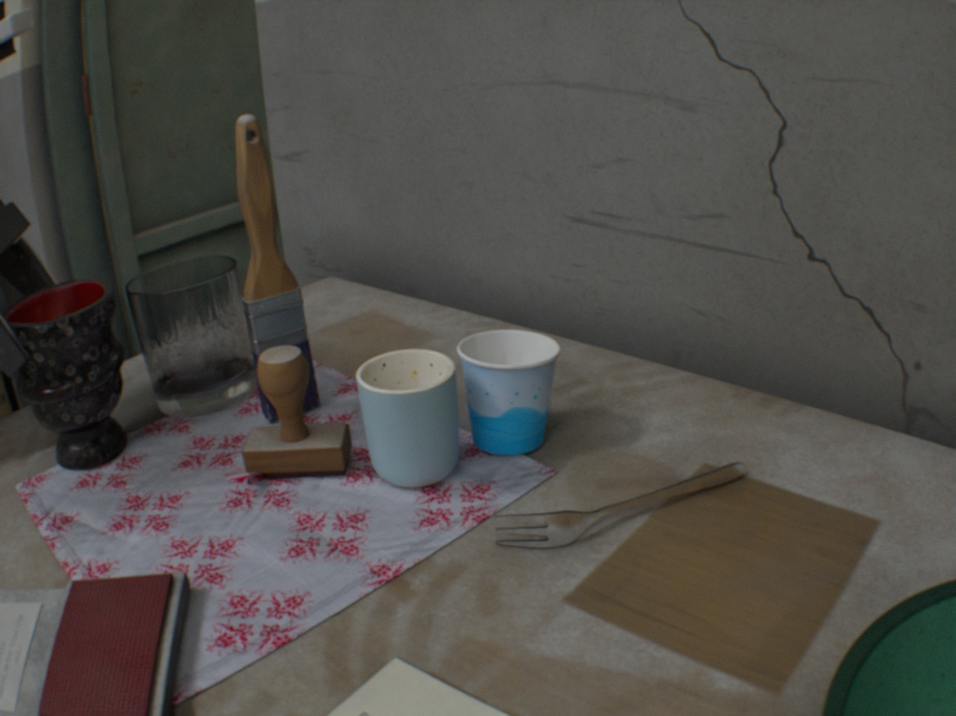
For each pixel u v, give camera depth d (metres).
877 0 0.396
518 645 0.345
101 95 1.430
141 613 0.345
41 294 0.492
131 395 0.592
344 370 0.609
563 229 0.627
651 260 0.585
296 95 0.777
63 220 1.501
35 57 1.343
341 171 0.775
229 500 0.456
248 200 0.472
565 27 0.553
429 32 0.636
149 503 0.456
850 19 0.415
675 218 0.558
